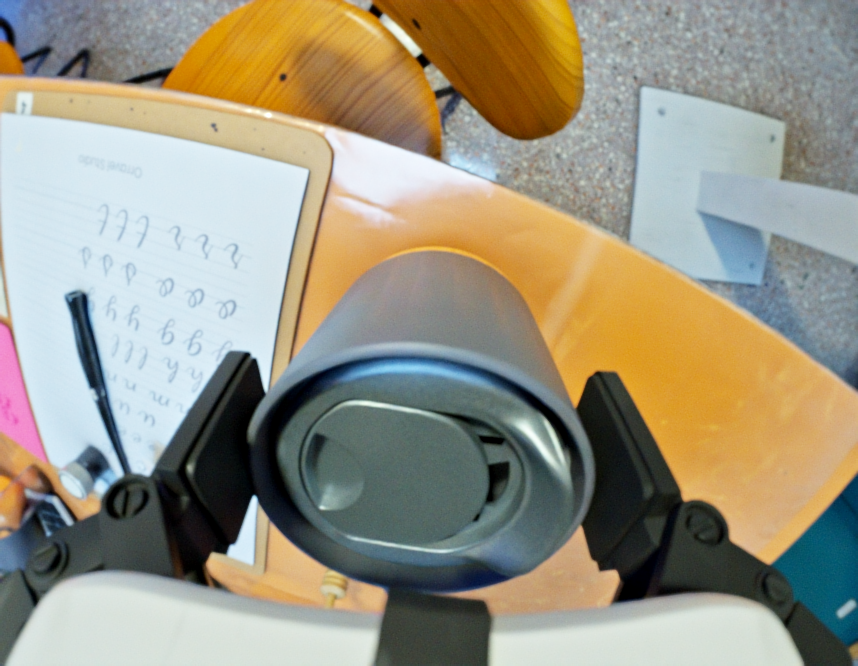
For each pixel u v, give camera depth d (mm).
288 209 157
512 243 162
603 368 184
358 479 97
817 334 898
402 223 163
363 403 81
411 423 82
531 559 87
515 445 83
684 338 173
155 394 210
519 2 108
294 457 90
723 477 212
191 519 63
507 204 155
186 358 196
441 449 85
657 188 789
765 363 174
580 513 84
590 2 630
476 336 75
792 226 483
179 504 62
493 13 130
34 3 607
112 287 181
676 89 690
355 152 151
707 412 191
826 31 516
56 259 175
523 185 837
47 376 218
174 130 145
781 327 906
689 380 183
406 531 99
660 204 804
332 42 380
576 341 179
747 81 642
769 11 541
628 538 69
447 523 96
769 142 687
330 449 93
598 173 805
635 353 179
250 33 374
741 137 698
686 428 196
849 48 514
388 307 86
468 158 822
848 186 689
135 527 51
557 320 176
